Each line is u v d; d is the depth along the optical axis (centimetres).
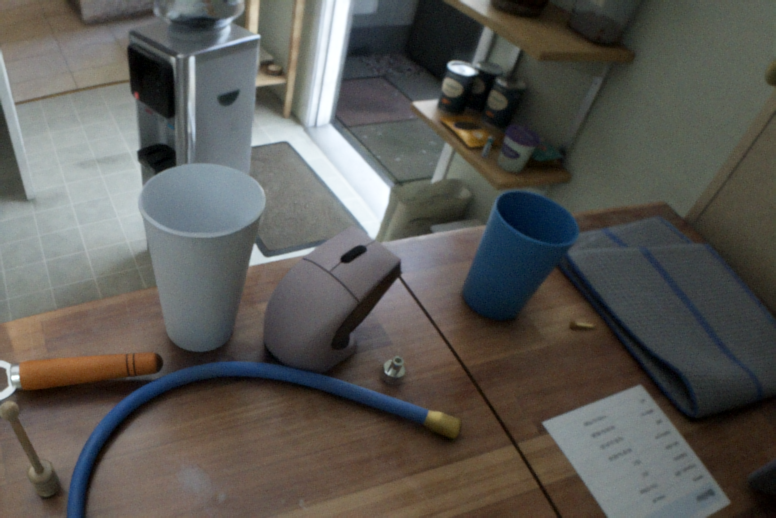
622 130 92.9
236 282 40.6
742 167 45.4
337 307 40.1
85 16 295.9
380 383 44.7
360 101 236.7
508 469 40.0
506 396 43.3
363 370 45.5
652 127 86.2
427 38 242.2
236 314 45.7
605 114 95.4
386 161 209.5
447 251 52.4
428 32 239.7
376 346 46.7
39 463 38.7
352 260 40.5
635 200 95.9
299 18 190.8
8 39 301.6
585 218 54.6
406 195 148.8
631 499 37.8
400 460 41.1
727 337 43.2
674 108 80.2
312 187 201.3
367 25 248.9
